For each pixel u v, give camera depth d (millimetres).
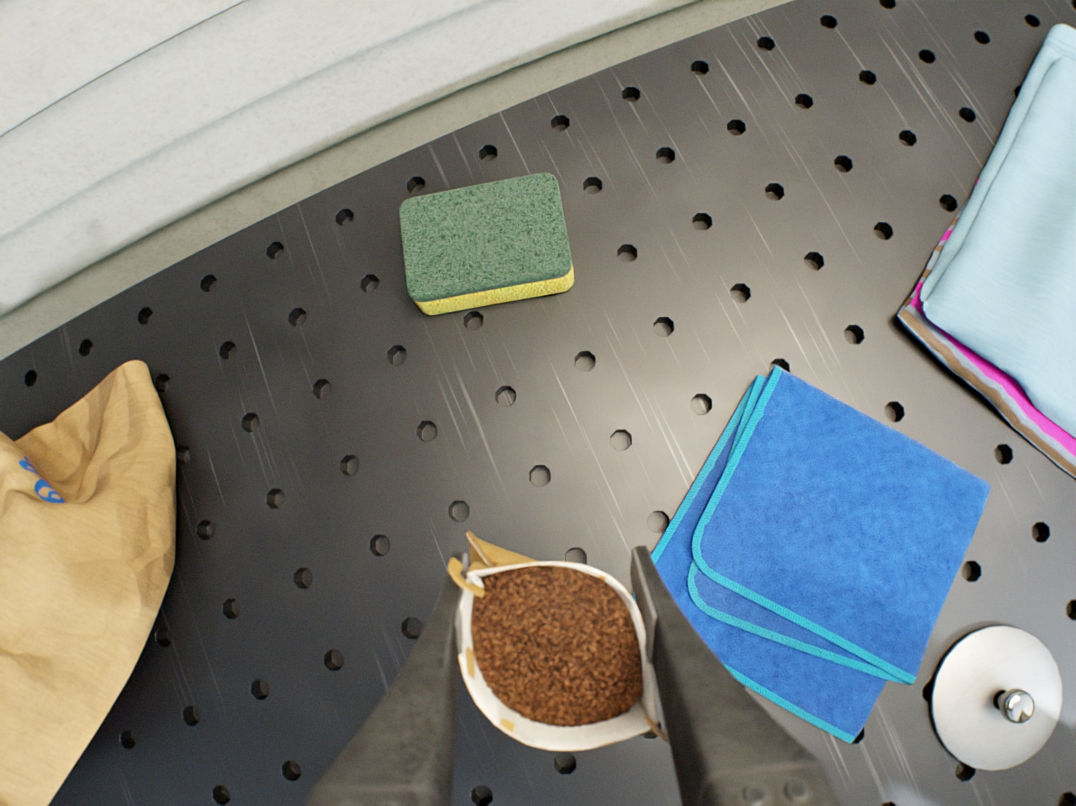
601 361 396
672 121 422
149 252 690
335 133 641
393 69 598
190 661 380
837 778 343
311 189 713
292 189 701
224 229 711
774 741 129
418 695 143
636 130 422
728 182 411
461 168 426
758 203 407
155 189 604
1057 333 345
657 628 169
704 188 411
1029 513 361
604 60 705
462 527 384
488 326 405
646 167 417
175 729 373
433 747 130
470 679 174
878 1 430
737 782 120
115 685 331
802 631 353
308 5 491
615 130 423
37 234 582
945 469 358
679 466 381
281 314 417
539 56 653
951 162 403
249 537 392
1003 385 359
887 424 377
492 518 384
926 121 410
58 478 404
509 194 385
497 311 406
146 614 350
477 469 390
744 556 360
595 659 182
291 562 387
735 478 368
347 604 380
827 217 402
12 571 314
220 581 388
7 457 341
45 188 530
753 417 374
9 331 692
